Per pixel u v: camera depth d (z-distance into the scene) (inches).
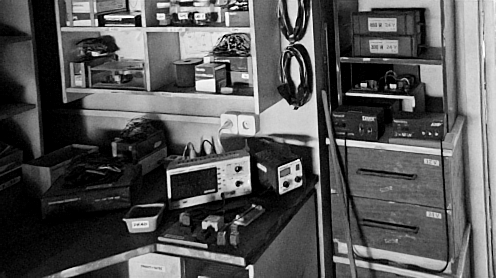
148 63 85.22
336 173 82.36
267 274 69.61
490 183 98.54
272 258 70.92
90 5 88.90
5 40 86.88
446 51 82.33
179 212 75.62
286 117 86.65
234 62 85.38
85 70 91.20
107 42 98.55
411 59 83.95
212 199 77.59
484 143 94.94
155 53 86.74
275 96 83.52
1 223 77.18
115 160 79.87
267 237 68.79
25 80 92.23
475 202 94.25
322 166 86.49
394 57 86.02
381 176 80.70
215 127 91.99
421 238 80.99
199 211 75.47
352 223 85.00
